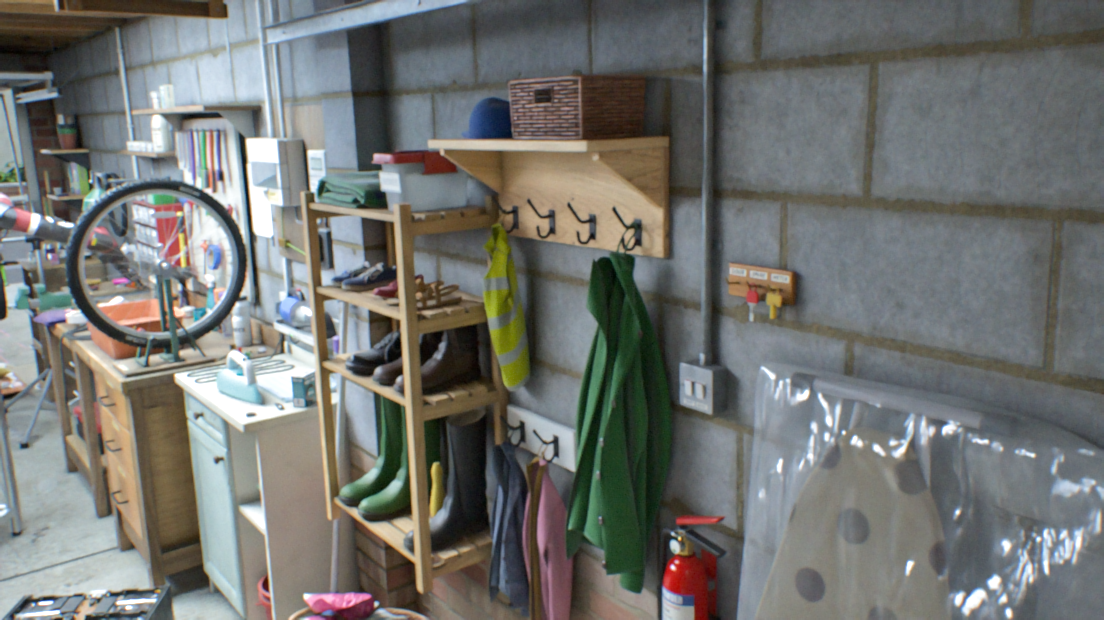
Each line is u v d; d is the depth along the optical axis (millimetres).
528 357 2259
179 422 3525
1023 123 1242
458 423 2461
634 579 1917
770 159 1589
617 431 1855
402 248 2125
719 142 1676
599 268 1860
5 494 4107
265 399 3047
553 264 2141
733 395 1742
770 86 1566
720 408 1748
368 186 2332
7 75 5232
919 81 1351
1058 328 1246
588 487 1919
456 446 2398
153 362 3497
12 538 4133
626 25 1826
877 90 1407
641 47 1801
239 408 2960
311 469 2977
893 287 1435
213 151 3818
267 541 2924
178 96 4309
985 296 1319
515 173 2179
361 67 2628
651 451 1937
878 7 1386
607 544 1873
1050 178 1225
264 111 3466
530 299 2238
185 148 4212
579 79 1680
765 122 1586
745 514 1764
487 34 2217
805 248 1558
